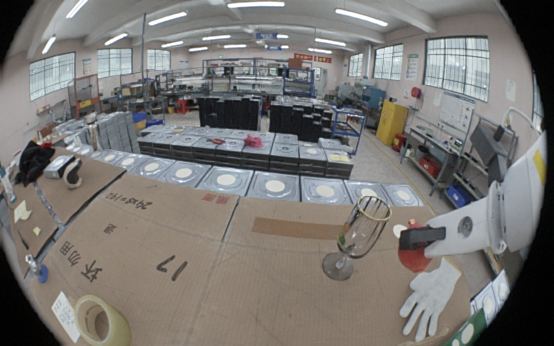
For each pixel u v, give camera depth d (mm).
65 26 1103
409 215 370
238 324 168
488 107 913
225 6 3166
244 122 2962
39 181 277
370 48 4712
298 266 271
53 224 184
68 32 1450
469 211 72
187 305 182
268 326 168
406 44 2936
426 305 130
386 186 524
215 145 955
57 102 2270
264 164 921
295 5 3414
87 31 2160
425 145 2679
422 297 150
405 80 3313
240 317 179
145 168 534
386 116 3719
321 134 2387
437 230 107
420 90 2692
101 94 4056
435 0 991
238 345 135
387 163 2857
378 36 3955
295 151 946
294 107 2415
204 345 125
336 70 9108
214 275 243
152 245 272
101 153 604
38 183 265
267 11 4036
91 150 627
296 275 253
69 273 120
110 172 464
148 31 4532
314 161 876
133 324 115
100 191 377
